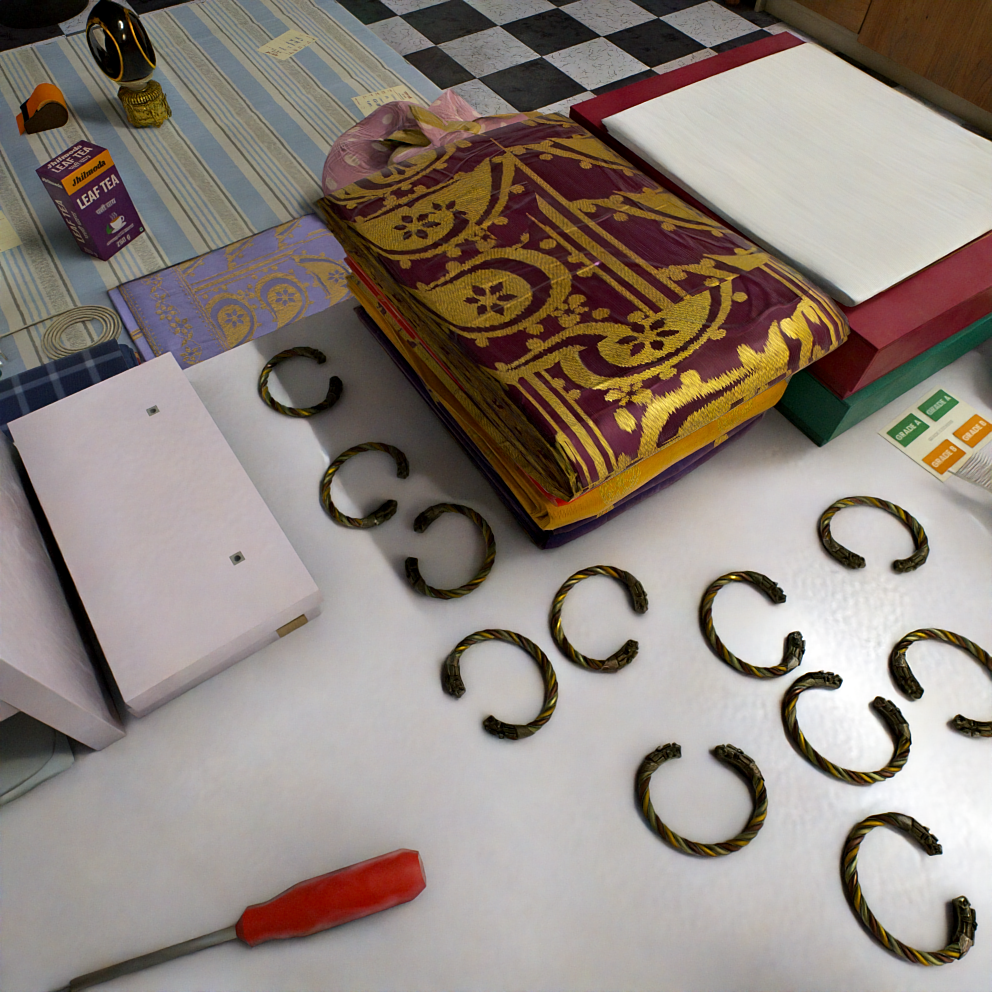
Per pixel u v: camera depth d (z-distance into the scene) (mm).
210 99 1314
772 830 409
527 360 431
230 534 472
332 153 1043
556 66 2280
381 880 371
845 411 513
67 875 394
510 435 436
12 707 356
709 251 492
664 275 475
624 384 419
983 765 430
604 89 2206
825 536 509
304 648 467
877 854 403
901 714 440
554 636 473
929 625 479
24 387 856
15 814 411
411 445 557
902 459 554
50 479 494
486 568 493
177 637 432
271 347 613
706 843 406
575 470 393
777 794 420
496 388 422
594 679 457
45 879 393
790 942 379
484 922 384
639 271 477
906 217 514
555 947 378
